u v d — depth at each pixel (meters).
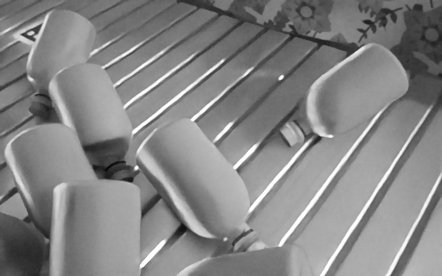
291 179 0.488
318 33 0.689
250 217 0.470
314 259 0.416
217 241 0.437
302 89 0.603
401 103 0.569
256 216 0.456
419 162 0.494
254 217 0.469
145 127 0.578
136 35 0.736
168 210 0.468
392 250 0.417
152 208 0.487
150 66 0.667
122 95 0.619
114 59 0.688
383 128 0.537
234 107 0.585
